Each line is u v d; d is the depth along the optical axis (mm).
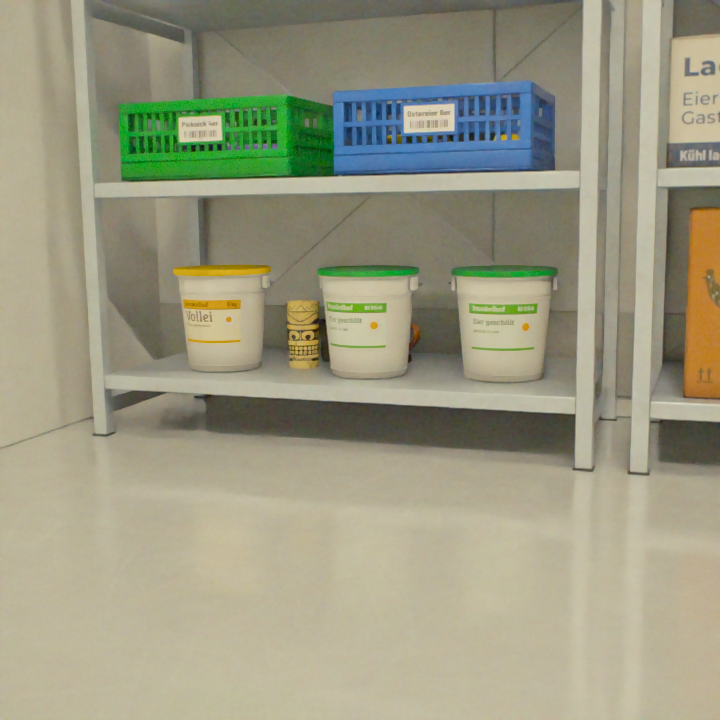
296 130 2101
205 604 1285
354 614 1247
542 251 2373
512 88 1884
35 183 2217
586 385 1872
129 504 1727
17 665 1119
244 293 2209
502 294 2004
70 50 2316
